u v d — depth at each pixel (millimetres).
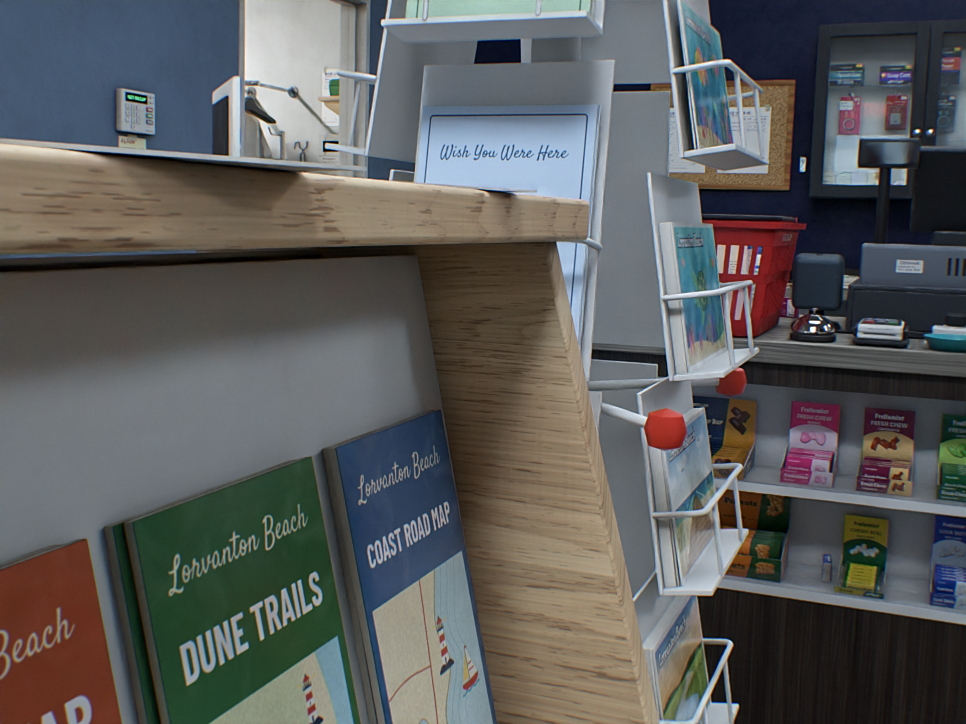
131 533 323
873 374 1975
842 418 2170
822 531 2205
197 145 3589
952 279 2183
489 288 534
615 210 916
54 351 314
